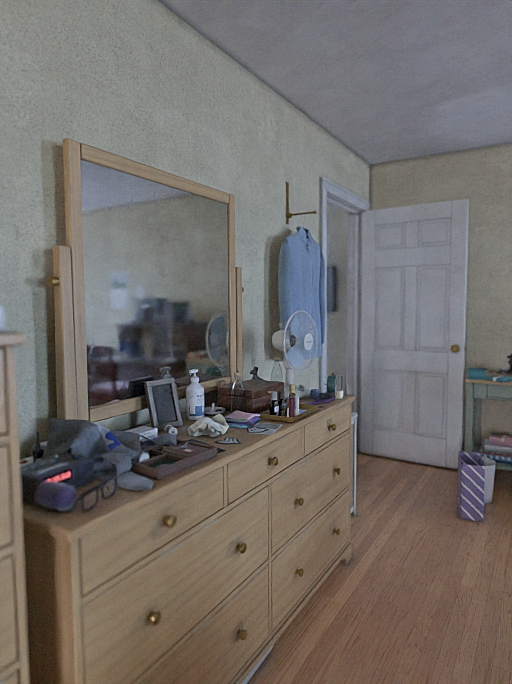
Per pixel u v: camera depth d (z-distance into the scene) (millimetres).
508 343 3591
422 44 2169
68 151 1435
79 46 1550
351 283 4041
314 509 2003
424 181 3827
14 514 881
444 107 2867
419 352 3732
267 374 2668
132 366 1695
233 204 2187
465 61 2324
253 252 2501
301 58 2286
